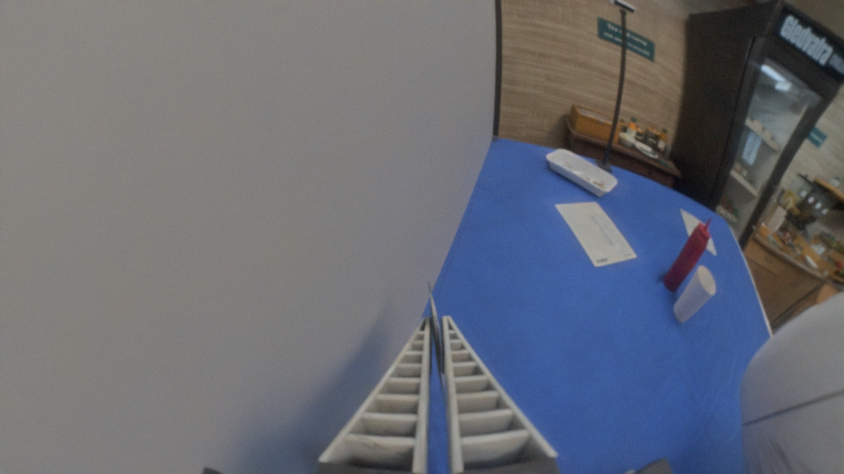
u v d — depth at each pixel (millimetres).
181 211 64
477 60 442
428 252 389
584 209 605
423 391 77
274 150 102
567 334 384
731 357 203
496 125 867
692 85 573
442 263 502
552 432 275
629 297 412
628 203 622
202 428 68
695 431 151
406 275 317
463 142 459
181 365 65
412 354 103
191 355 71
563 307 421
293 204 123
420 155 274
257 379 112
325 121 128
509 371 355
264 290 114
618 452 214
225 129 73
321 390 178
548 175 722
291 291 134
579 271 472
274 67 83
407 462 56
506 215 600
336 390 201
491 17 515
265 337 118
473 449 54
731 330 250
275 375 126
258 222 104
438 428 304
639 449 199
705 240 280
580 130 1099
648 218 572
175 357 62
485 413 64
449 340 114
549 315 414
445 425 307
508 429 64
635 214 586
